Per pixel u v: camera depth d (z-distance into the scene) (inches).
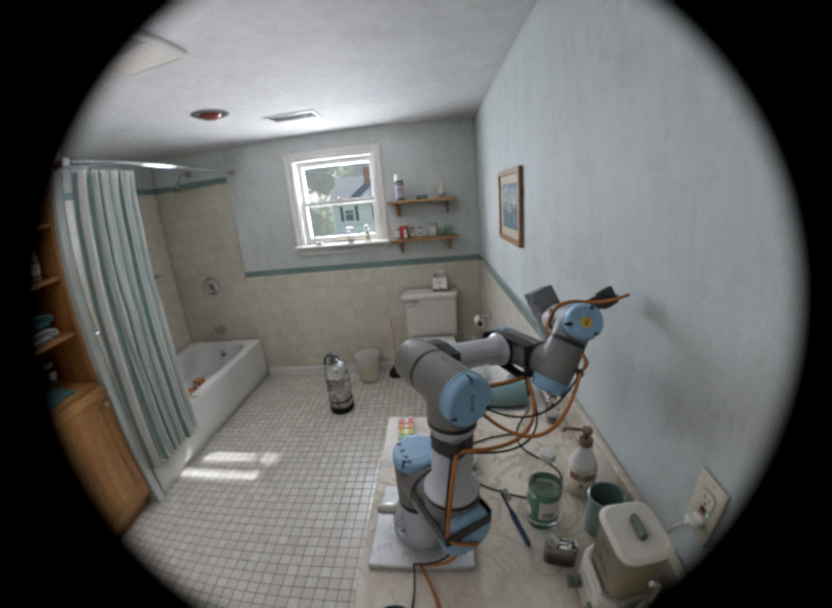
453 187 106.03
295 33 40.01
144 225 103.62
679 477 19.34
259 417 101.03
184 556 54.94
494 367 57.45
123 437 62.28
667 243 20.15
